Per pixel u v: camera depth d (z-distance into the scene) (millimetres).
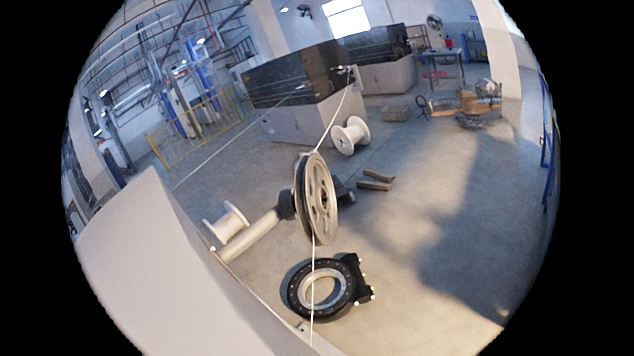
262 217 483
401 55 4280
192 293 138
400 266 1385
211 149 5504
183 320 116
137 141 10516
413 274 1294
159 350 90
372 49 3961
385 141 2857
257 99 3713
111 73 6745
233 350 93
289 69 2762
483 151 1967
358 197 2149
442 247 1362
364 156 2728
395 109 3417
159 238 218
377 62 4071
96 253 242
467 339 738
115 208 394
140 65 7306
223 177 3686
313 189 474
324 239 443
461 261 1203
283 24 9210
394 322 1070
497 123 2246
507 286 851
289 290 1410
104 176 3626
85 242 310
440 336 861
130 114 9935
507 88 2572
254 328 115
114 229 293
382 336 1020
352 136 2747
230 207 2067
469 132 2336
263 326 153
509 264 966
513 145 1811
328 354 1001
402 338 960
